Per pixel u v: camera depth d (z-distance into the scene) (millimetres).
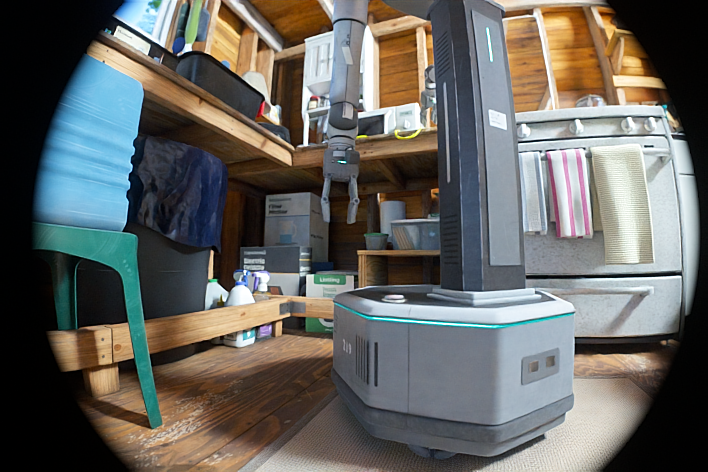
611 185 873
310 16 2152
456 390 416
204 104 916
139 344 499
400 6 829
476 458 439
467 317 423
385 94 2179
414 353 444
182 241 852
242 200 2003
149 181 775
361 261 1314
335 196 2064
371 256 1379
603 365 817
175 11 1477
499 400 396
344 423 563
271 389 726
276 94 2386
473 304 469
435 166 1615
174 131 1123
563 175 934
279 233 1674
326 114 2068
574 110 1005
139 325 507
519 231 542
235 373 821
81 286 739
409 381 443
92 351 543
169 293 847
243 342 1084
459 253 518
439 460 441
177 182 835
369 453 465
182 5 1454
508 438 393
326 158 640
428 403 429
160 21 1454
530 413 420
